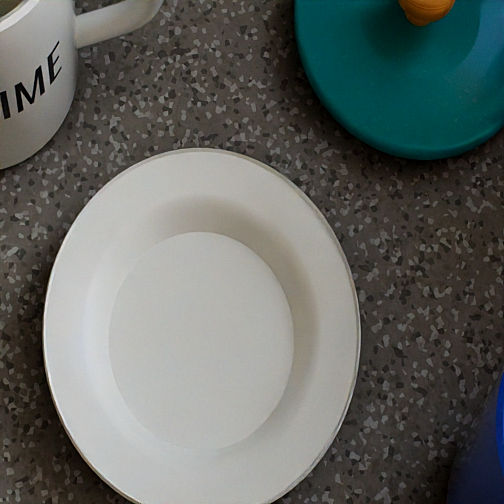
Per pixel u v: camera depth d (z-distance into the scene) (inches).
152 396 20.39
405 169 22.04
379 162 22.05
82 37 21.35
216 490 19.57
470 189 22.01
